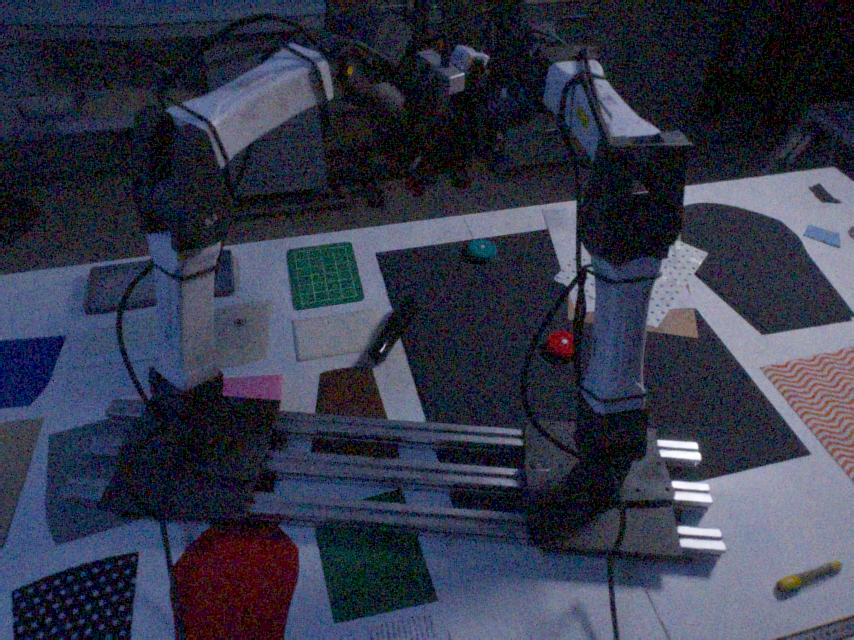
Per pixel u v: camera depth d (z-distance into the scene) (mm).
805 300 1183
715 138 3391
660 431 959
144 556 799
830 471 919
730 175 3193
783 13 2921
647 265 668
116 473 840
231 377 1012
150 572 784
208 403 783
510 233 1310
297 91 687
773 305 1170
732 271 1238
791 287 1209
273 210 2859
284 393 992
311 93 701
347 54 713
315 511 815
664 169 627
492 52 884
